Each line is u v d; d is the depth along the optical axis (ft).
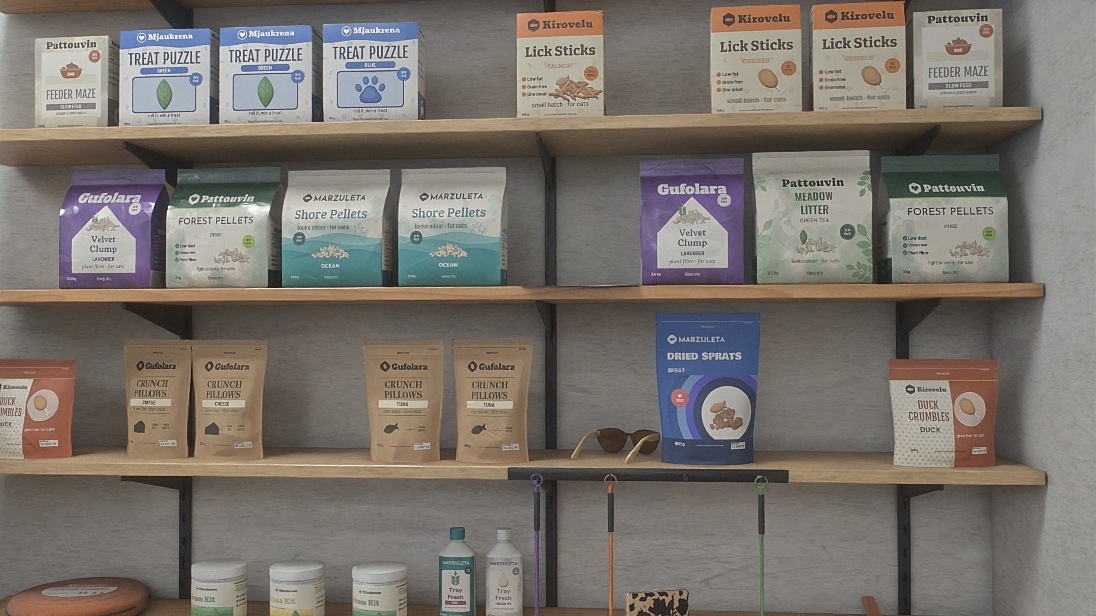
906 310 6.787
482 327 7.222
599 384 7.140
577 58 6.301
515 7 7.239
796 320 7.024
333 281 6.436
